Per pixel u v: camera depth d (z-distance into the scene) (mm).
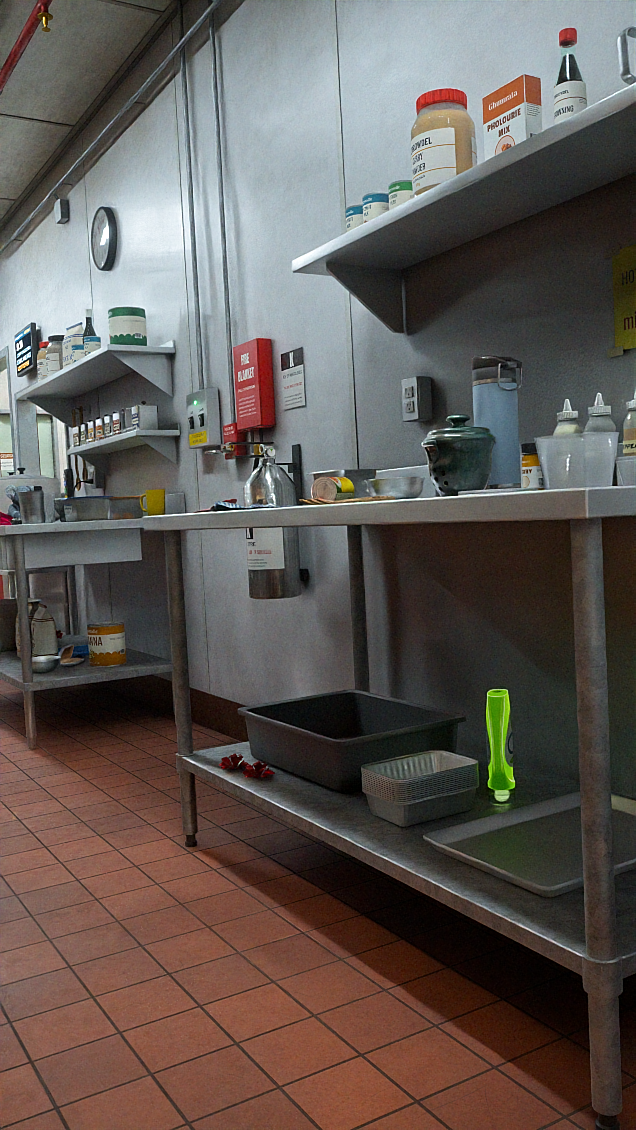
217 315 3717
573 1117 1381
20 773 3479
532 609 2327
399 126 2644
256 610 3607
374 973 1841
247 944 1994
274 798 2161
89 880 2398
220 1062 1566
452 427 1597
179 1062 1572
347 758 2149
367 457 2895
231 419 3602
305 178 3088
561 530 2226
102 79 4382
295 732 2273
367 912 2122
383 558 2859
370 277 2626
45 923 2151
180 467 4137
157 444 4118
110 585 5058
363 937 1999
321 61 2959
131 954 1975
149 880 2377
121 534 4116
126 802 3050
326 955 1926
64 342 4783
